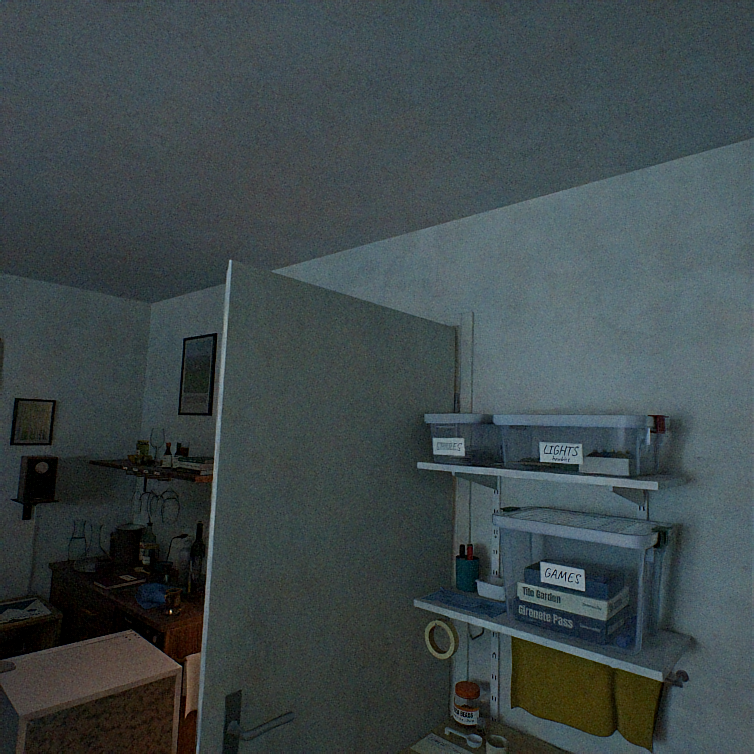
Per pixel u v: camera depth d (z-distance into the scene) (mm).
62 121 1409
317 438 1357
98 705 1637
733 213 1386
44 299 3059
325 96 1264
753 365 1324
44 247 2451
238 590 1162
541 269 1725
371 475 1506
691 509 1379
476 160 1535
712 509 1348
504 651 1671
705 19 994
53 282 3074
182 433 3100
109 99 1305
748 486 1304
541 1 965
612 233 1587
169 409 3230
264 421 1235
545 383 1675
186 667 2131
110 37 1094
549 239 1717
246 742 1159
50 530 3028
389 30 1048
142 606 2331
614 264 1573
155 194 1840
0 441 2867
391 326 1605
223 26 1053
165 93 1273
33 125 1433
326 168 1613
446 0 971
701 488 1369
